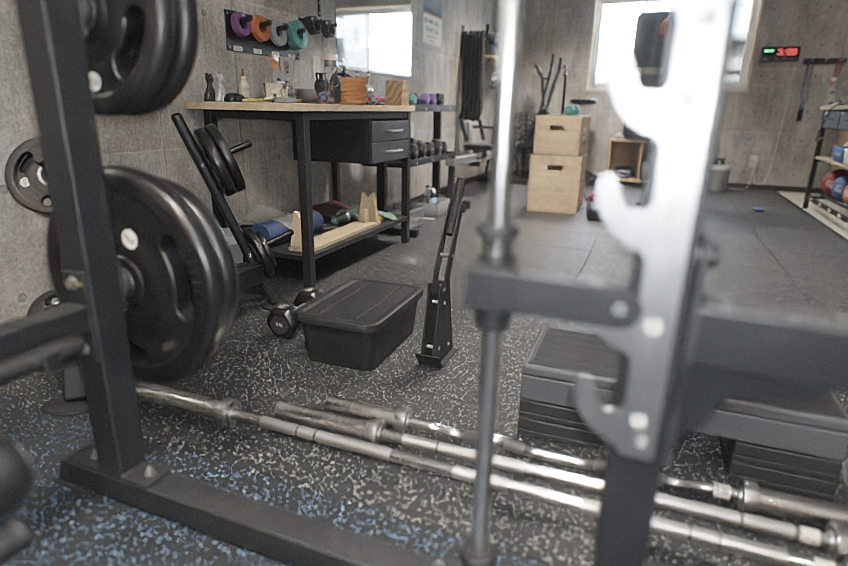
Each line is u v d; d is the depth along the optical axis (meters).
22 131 1.752
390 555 0.949
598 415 0.677
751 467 1.232
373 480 1.238
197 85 2.387
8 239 1.755
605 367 1.348
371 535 1.080
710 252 0.618
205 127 1.996
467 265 2.943
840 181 4.331
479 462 0.809
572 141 4.321
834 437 1.154
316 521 1.024
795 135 5.792
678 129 0.562
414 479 1.244
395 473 1.263
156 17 0.905
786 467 1.205
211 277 1.021
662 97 0.560
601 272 2.861
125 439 1.118
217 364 1.775
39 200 1.452
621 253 3.249
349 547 0.965
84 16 0.933
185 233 1.006
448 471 1.206
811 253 3.331
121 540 1.056
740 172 6.069
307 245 2.393
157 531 1.080
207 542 1.055
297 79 3.034
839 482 1.262
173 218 1.007
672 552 1.052
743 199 5.366
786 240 3.661
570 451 1.357
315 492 1.197
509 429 1.445
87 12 0.931
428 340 1.785
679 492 1.218
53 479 1.223
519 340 2.002
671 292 0.607
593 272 2.858
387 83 3.109
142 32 0.991
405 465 1.292
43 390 1.597
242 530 1.021
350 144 2.838
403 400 1.578
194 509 1.058
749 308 0.615
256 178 2.823
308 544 0.970
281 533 0.993
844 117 4.165
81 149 0.954
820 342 0.589
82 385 1.521
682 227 0.585
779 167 5.921
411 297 1.913
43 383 1.636
